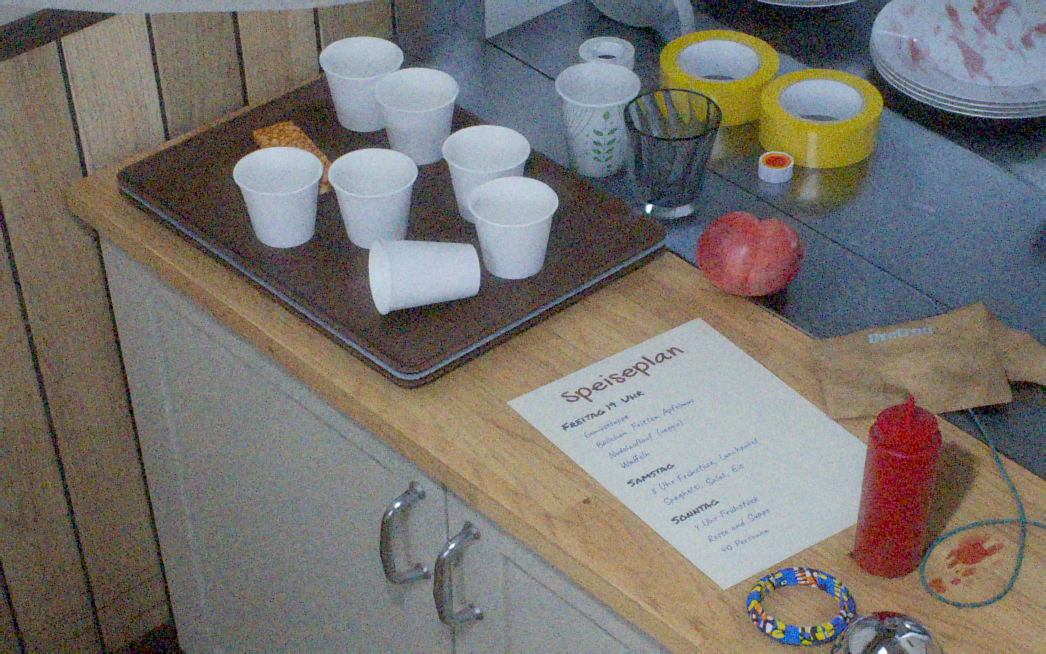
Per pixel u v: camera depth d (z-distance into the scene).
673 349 2.188
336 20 2.557
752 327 2.213
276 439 2.398
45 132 2.378
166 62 2.430
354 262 2.254
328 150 2.389
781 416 2.119
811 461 2.076
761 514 2.026
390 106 2.370
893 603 1.949
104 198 2.364
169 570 2.827
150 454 2.664
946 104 2.472
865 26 2.631
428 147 2.351
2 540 2.696
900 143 2.431
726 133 2.445
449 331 2.178
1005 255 2.293
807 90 2.443
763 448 2.088
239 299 2.245
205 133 2.385
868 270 2.276
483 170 2.318
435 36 2.581
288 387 2.288
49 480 2.689
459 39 2.577
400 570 2.344
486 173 2.230
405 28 2.539
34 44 2.292
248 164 2.254
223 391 2.433
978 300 2.242
